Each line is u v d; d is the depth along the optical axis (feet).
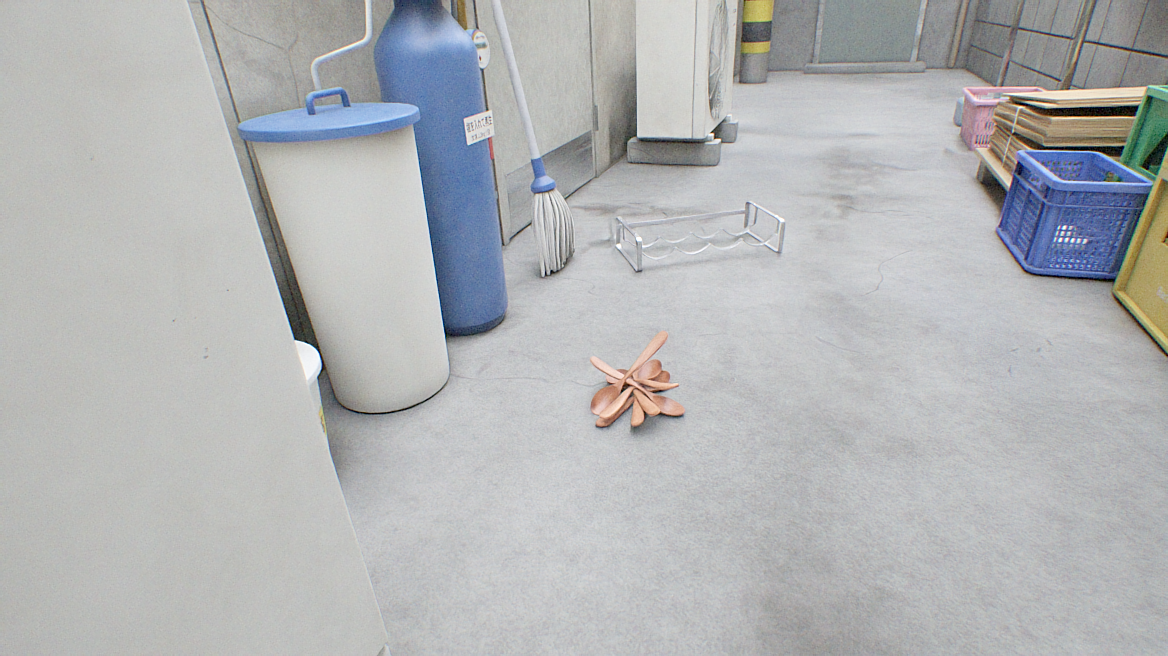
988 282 4.924
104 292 1.002
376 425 3.579
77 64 0.927
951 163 8.358
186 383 1.158
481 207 4.152
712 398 3.662
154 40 1.026
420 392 3.715
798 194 7.383
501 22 4.752
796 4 19.078
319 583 1.570
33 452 0.936
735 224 6.500
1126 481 2.895
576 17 7.254
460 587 2.536
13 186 0.872
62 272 0.942
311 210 3.039
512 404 3.705
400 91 3.698
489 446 3.355
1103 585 2.402
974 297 4.696
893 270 5.226
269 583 1.413
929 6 17.922
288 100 3.560
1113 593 2.368
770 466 3.105
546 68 6.674
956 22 17.868
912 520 2.743
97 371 1.008
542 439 3.388
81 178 0.951
